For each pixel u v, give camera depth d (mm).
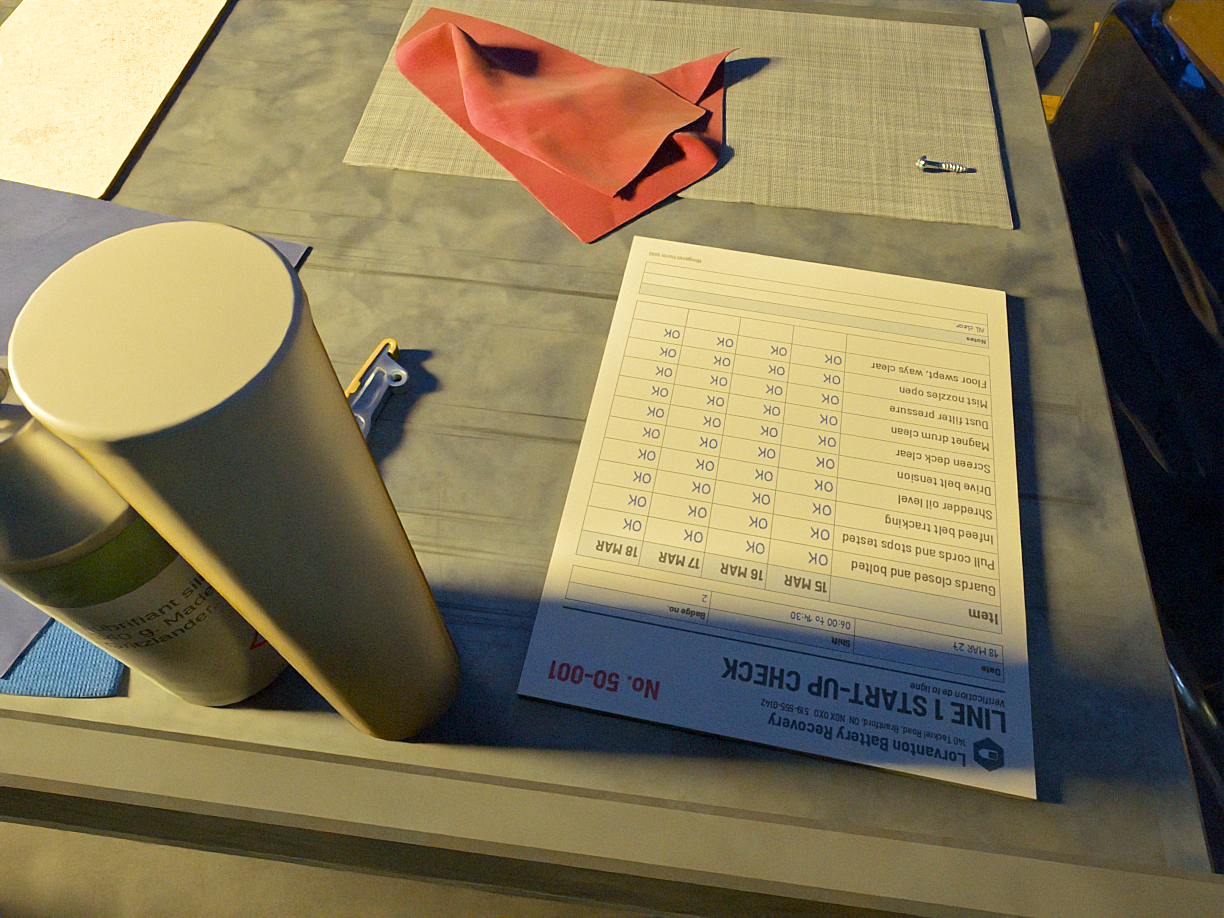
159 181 527
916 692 360
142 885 1124
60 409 152
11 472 221
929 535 399
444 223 511
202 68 587
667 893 255
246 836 272
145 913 1107
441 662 325
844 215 519
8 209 508
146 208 514
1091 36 2161
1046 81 2061
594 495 407
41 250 491
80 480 231
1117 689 367
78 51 589
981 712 356
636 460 418
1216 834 1154
